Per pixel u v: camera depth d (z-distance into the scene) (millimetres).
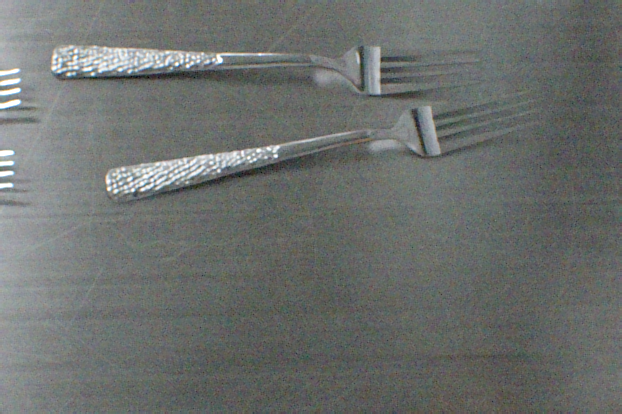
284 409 492
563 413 496
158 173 513
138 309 501
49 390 490
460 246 513
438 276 509
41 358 494
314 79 531
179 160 514
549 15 543
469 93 532
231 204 514
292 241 511
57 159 516
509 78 534
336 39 536
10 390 490
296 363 497
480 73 535
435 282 509
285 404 493
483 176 522
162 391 492
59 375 492
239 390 493
